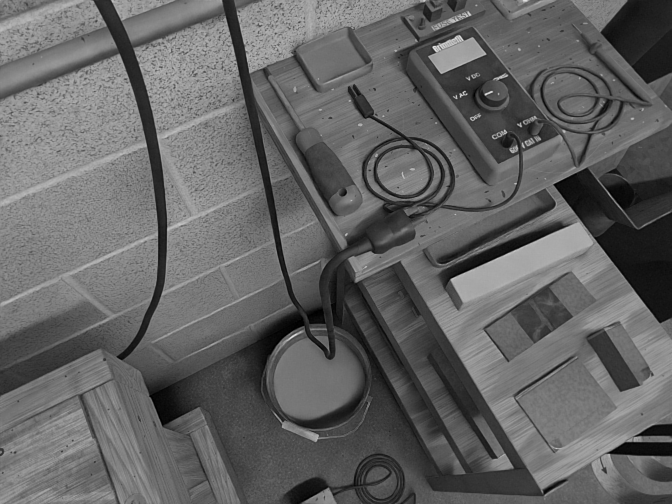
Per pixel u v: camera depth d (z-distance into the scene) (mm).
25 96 516
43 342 944
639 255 1219
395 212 533
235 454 1439
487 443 945
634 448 1107
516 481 742
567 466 690
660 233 1133
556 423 703
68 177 636
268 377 1308
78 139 593
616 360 705
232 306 1228
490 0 670
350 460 1435
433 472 1425
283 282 1255
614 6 912
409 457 1438
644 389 725
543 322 752
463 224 562
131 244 823
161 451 668
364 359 1326
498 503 1398
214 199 823
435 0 635
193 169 736
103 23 491
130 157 657
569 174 594
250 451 1442
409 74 618
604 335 708
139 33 481
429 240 553
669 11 607
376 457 1438
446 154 589
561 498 1403
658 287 1209
